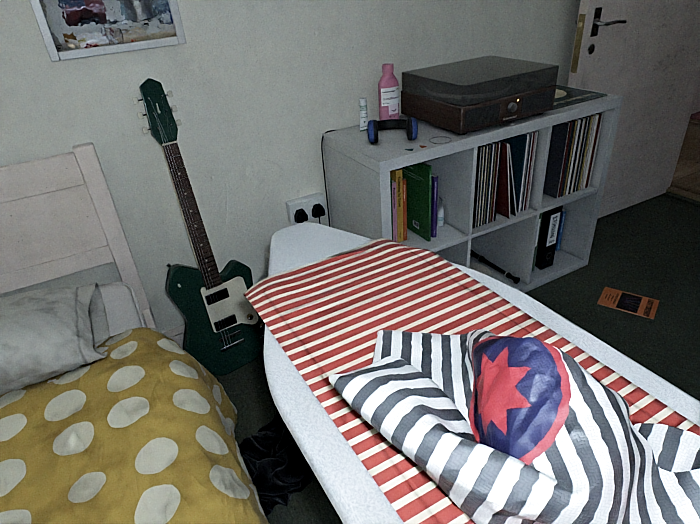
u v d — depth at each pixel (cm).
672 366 174.8
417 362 56.7
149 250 169.2
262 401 174.3
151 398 103.0
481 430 45.8
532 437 40.7
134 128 150.5
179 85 151.5
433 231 183.8
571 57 227.3
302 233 89.8
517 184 192.4
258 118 168.0
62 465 91.9
